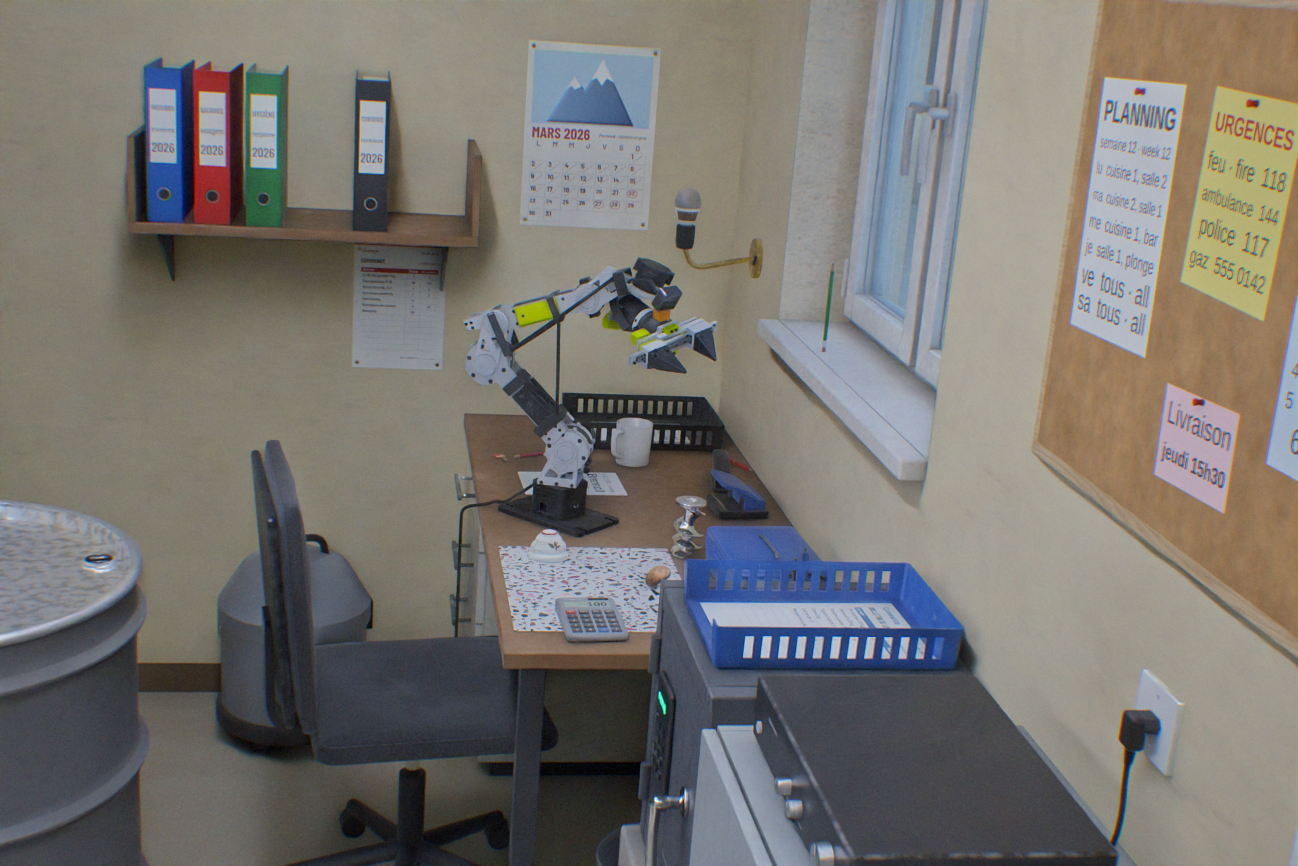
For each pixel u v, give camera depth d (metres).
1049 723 2.008
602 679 3.669
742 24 3.712
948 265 2.828
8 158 3.579
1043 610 2.034
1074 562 1.948
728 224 3.849
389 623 4.036
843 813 1.654
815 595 2.451
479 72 3.663
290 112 3.633
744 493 3.306
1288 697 1.489
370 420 3.873
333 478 3.903
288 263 3.733
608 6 3.659
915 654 2.224
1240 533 1.548
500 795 3.630
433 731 2.915
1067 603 1.965
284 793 3.573
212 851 3.326
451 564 4.012
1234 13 1.583
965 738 1.839
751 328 3.658
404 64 3.635
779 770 1.856
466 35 3.635
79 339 3.720
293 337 3.787
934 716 1.889
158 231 3.381
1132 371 1.778
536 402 3.101
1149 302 1.741
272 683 2.979
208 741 3.779
